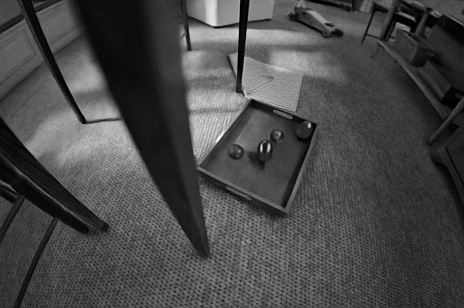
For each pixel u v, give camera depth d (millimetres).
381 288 449
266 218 603
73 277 455
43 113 906
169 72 102
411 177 695
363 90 1083
